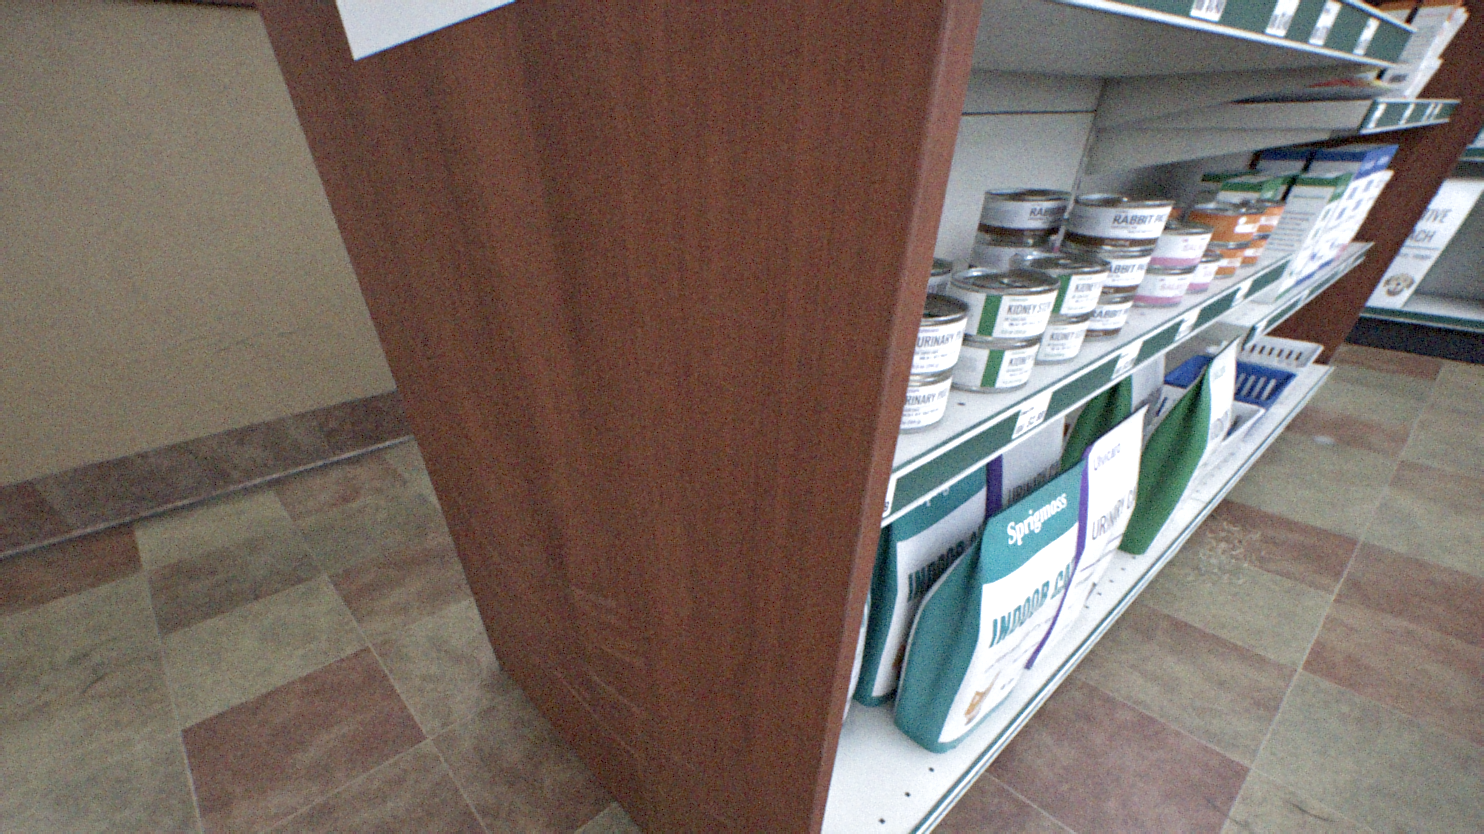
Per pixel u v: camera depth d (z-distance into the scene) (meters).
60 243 1.228
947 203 0.886
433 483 0.824
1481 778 0.862
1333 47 0.587
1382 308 2.329
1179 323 0.686
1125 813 0.828
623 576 0.471
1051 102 0.943
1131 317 0.679
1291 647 1.077
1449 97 1.461
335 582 1.278
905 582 0.648
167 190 1.292
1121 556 1.050
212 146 1.306
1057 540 0.625
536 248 0.354
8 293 1.214
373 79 0.417
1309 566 1.267
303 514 1.505
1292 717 0.953
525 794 0.866
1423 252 2.210
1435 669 1.030
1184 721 0.951
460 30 0.315
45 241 1.214
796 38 0.186
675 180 0.249
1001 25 0.397
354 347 1.660
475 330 0.477
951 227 0.921
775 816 0.455
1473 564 1.263
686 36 0.215
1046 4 0.324
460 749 0.930
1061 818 0.823
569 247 0.328
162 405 1.450
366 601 1.225
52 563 1.352
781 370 0.251
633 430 0.362
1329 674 1.024
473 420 0.578
